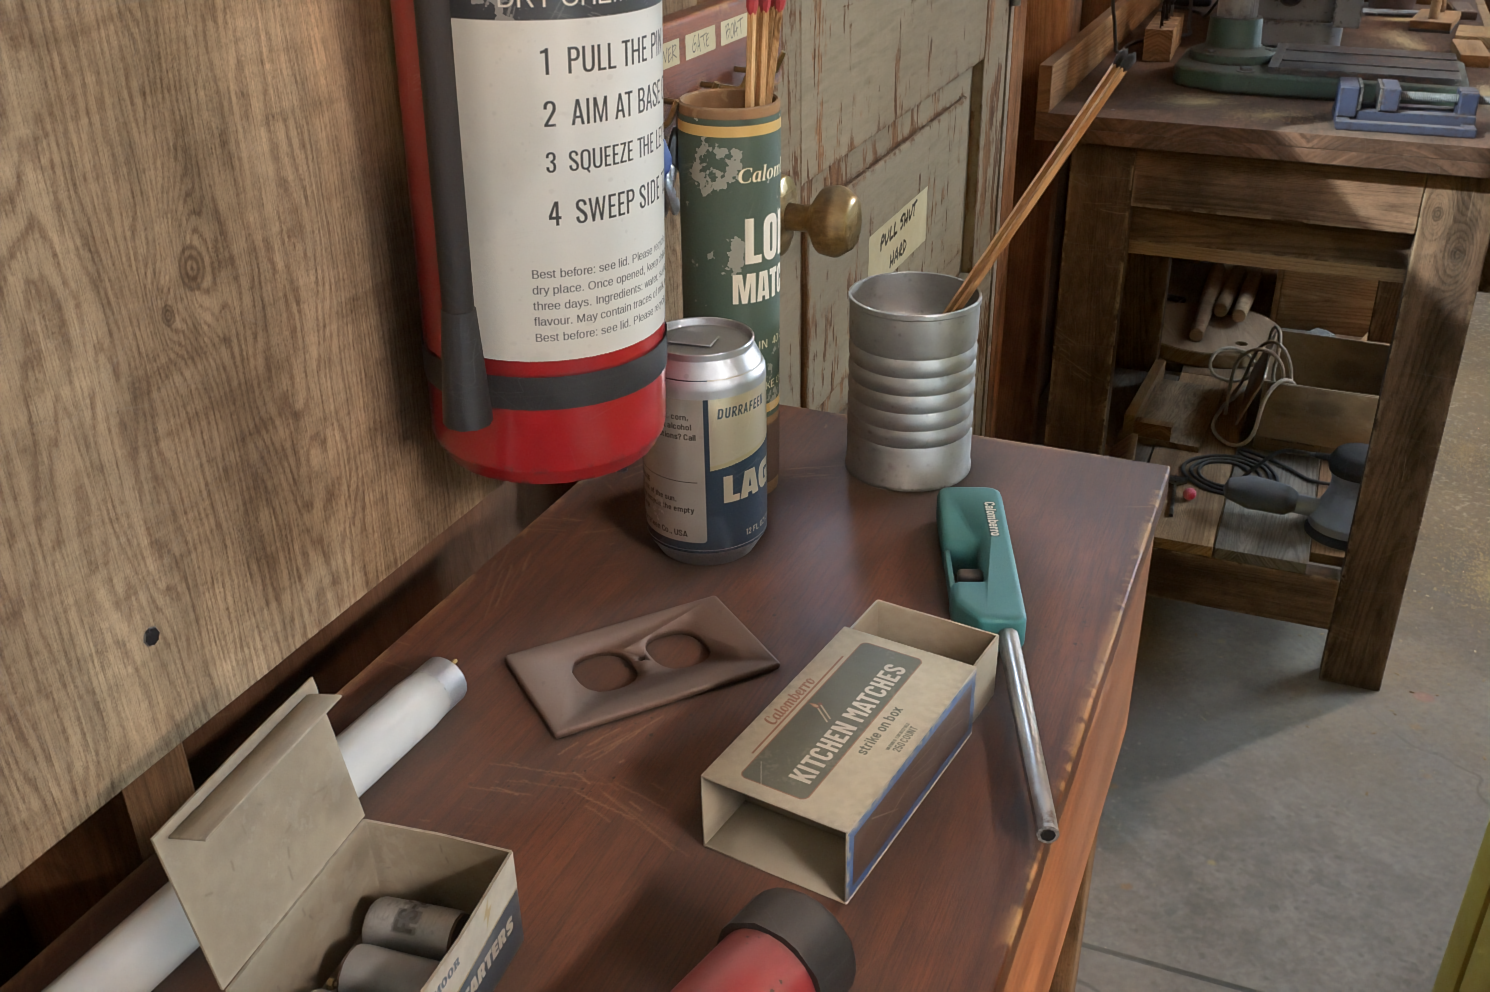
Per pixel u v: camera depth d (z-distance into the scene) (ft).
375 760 1.856
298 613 1.889
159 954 1.546
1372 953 5.312
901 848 1.765
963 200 5.430
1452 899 5.556
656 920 1.660
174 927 1.569
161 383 1.585
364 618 2.629
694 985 1.397
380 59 1.846
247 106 1.634
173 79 1.522
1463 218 5.722
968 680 1.897
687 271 2.443
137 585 1.604
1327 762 6.348
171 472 1.624
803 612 2.266
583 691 2.057
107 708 1.592
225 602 1.749
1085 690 2.060
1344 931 5.418
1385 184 5.787
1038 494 2.619
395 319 1.978
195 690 1.725
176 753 1.801
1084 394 6.751
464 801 1.860
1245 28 6.540
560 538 2.500
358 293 1.890
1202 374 8.780
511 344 1.840
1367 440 7.446
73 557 1.509
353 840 1.598
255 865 1.439
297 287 1.773
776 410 2.585
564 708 2.020
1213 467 7.610
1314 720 6.631
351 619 2.591
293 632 1.886
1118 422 8.153
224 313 1.660
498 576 2.384
